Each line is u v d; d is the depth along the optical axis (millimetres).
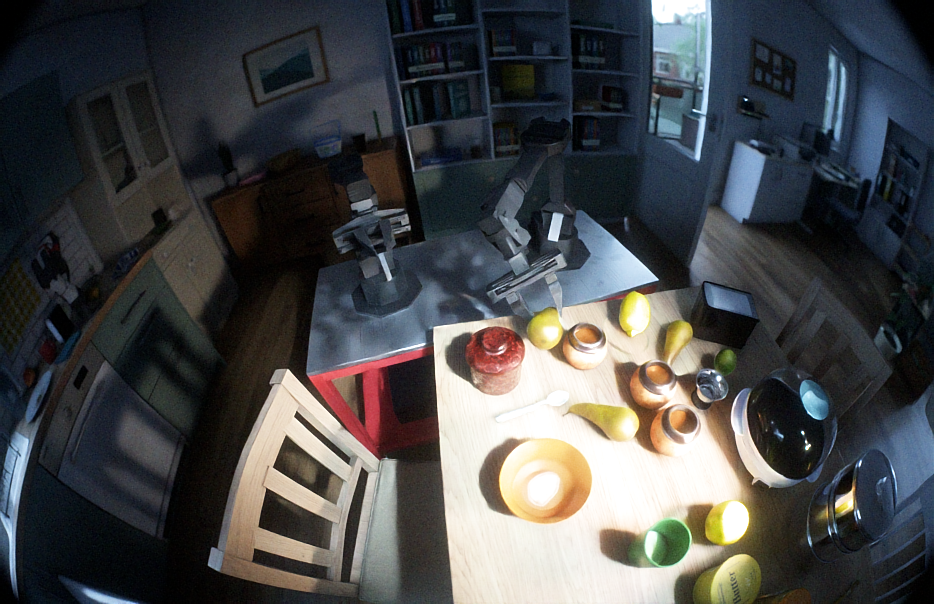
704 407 526
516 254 559
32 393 452
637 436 519
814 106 1721
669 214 2044
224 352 1861
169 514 980
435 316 874
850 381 460
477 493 489
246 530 383
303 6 1369
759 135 2119
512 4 1521
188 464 1255
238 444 1361
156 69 1290
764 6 1134
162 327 1239
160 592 661
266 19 1361
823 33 994
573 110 1873
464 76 1868
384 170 1919
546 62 1818
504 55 1606
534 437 552
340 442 710
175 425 1203
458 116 1890
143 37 1020
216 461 1282
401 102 1715
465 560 409
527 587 366
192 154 1885
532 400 607
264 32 1426
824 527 205
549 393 614
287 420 560
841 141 1956
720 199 2629
